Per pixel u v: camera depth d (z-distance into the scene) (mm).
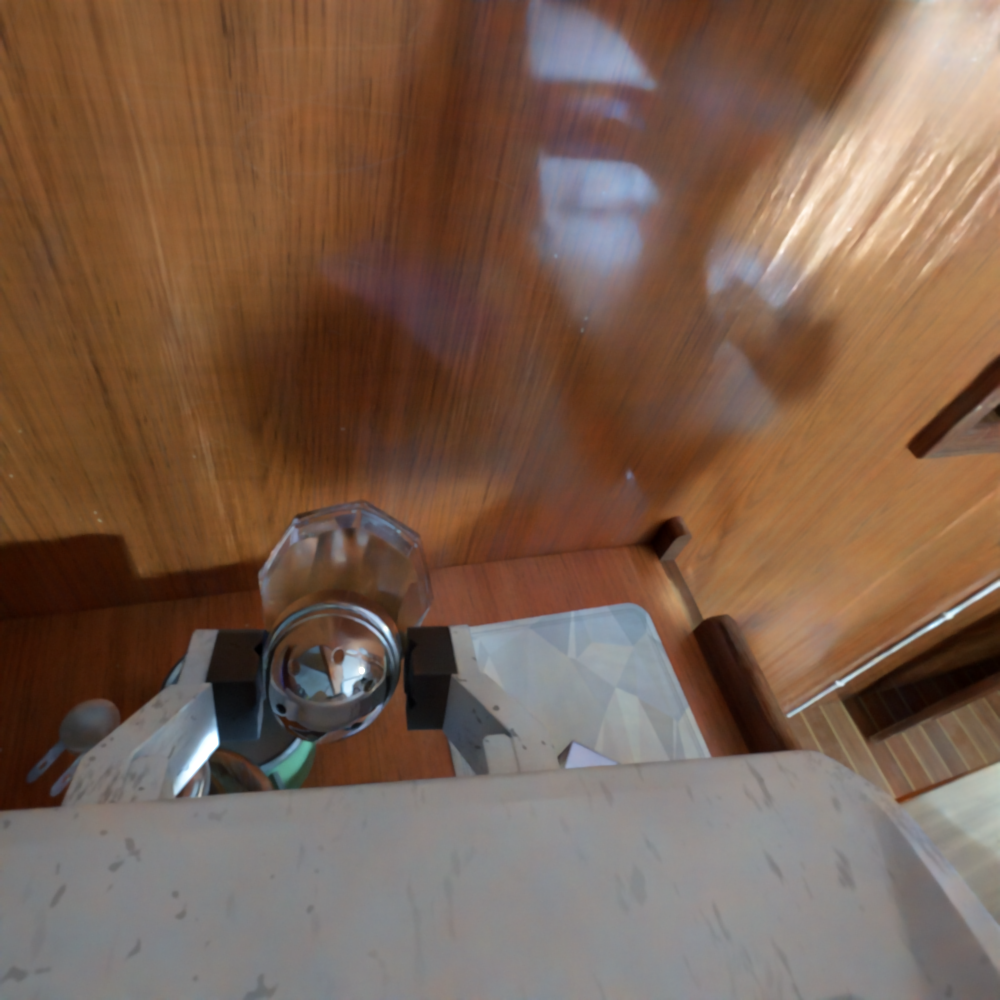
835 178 316
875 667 1324
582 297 334
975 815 629
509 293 320
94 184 232
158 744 112
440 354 340
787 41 256
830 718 1502
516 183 274
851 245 355
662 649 512
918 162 321
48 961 74
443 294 310
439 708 140
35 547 376
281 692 115
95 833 87
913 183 331
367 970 79
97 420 316
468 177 267
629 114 263
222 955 78
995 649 1534
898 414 517
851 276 374
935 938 91
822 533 674
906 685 1607
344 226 270
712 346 391
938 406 524
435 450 401
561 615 511
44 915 78
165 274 266
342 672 115
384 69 227
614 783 107
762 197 313
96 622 435
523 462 436
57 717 394
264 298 287
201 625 448
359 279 291
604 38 238
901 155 315
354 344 320
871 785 114
